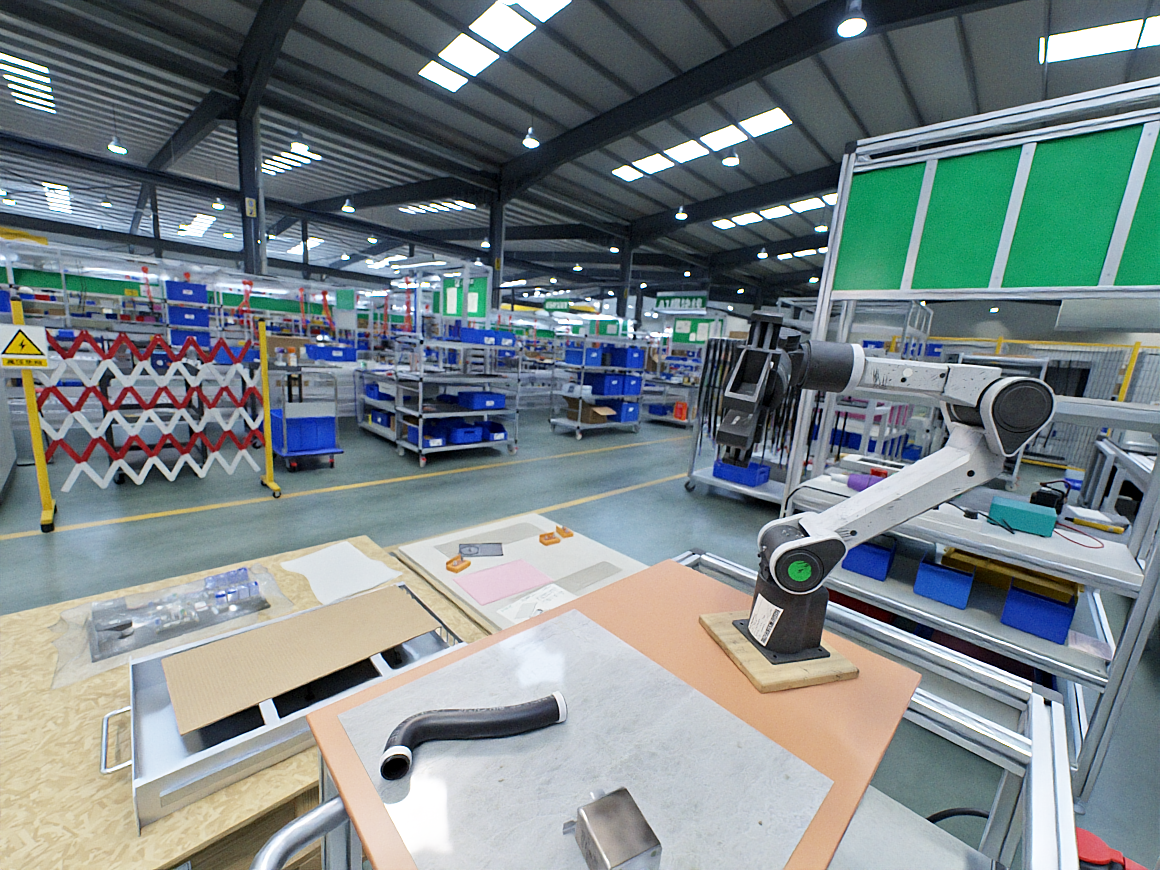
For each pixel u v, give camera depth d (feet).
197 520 9.168
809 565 1.798
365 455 14.901
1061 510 5.511
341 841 1.508
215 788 2.996
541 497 12.332
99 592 6.600
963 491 1.727
